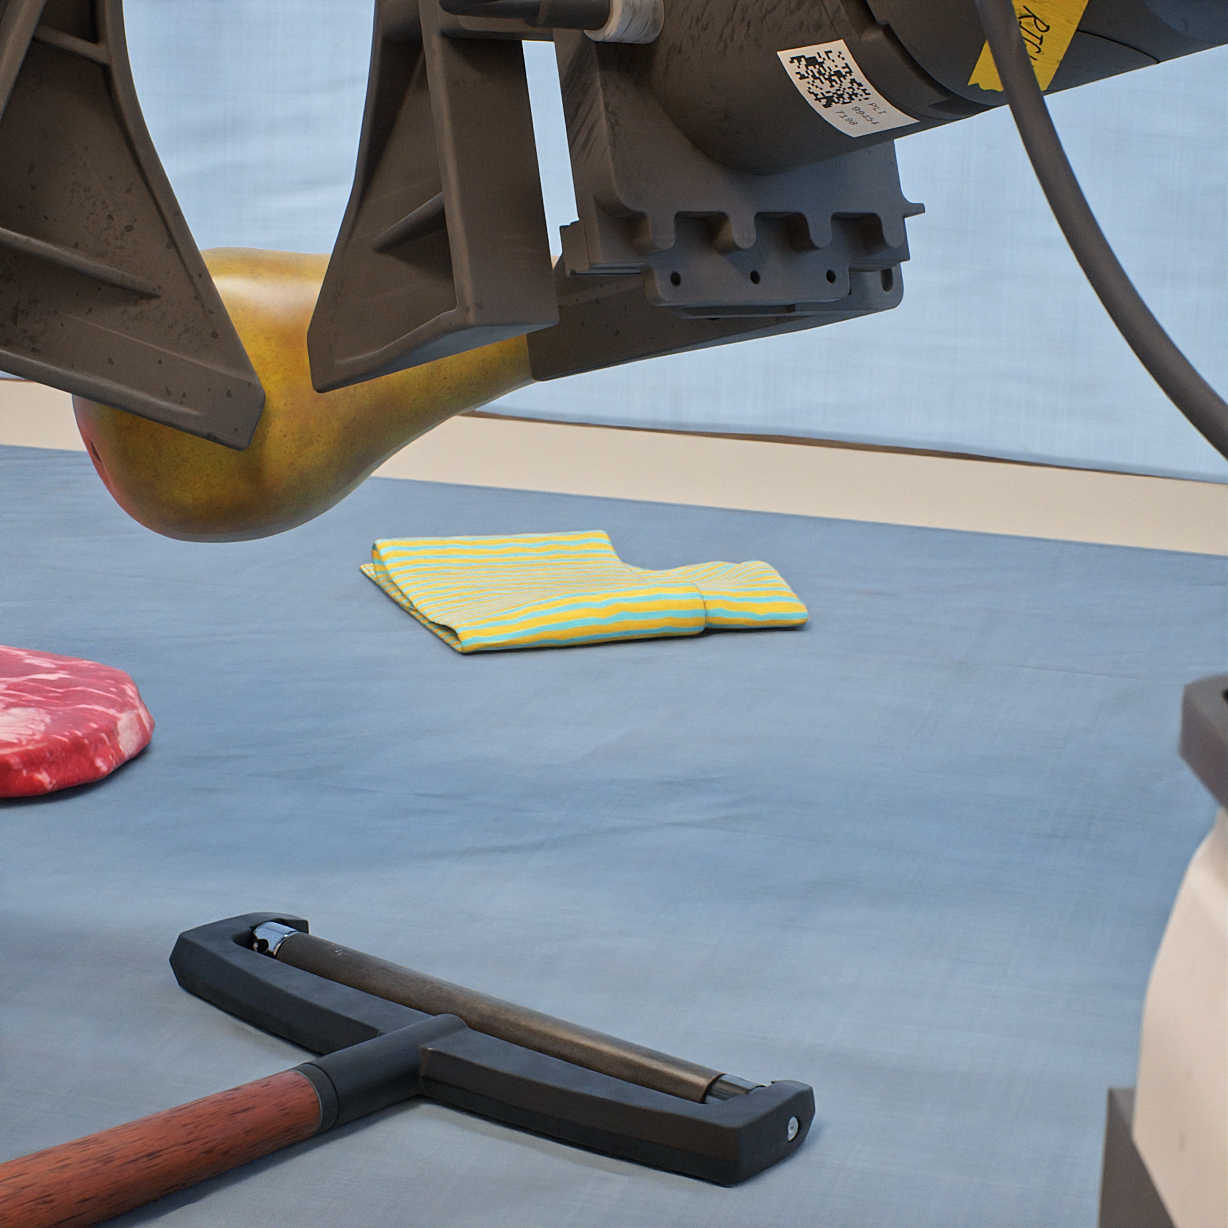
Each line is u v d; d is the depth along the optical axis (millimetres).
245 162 1343
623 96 530
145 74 1355
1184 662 967
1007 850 776
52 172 583
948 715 897
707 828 785
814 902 733
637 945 700
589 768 832
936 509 1184
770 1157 578
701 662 945
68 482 1171
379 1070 592
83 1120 590
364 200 583
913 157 1277
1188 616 1027
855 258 574
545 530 1117
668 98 534
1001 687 929
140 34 1351
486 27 533
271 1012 628
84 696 816
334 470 632
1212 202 1235
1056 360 1272
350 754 836
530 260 544
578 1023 652
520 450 1267
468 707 886
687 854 764
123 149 587
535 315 543
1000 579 1069
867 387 1306
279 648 942
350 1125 594
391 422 637
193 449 614
